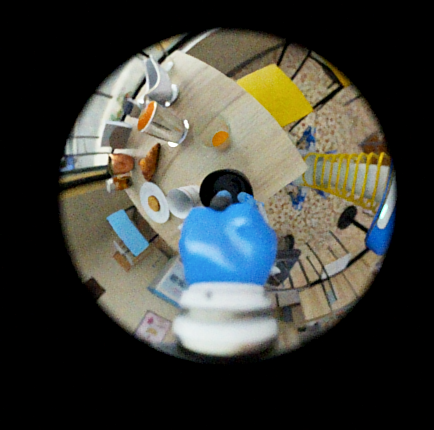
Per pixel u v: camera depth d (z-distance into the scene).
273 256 0.053
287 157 0.214
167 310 0.952
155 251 1.632
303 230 1.033
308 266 1.236
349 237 0.903
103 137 0.178
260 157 0.229
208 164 0.260
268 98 0.354
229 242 0.054
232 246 0.053
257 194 0.262
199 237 0.054
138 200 0.376
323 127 0.619
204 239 0.053
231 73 0.573
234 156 0.240
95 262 0.601
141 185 0.339
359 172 0.222
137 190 0.356
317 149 0.717
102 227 0.828
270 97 0.349
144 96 0.112
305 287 0.481
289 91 0.310
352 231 0.862
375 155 0.136
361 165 0.211
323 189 0.455
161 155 0.276
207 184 0.227
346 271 0.940
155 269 1.382
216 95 0.189
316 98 0.520
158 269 1.427
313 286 1.289
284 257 0.877
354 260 0.934
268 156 0.224
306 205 0.929
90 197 0.463
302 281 1.422
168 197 0.217
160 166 0.291
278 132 0.198
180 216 0.226
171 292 0.929
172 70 0.161
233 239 0.056
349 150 0.597
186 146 0.253
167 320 0.797
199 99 0.199
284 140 0.202
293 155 0.209
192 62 0.147
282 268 0.097
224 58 0.380
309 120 0.638
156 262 1.477
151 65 0.098
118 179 0.253
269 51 0.375
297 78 0.482
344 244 0.960
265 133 0.206
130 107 0.186
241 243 0.054
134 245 0.507
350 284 0.686
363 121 0.387
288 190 0.923
